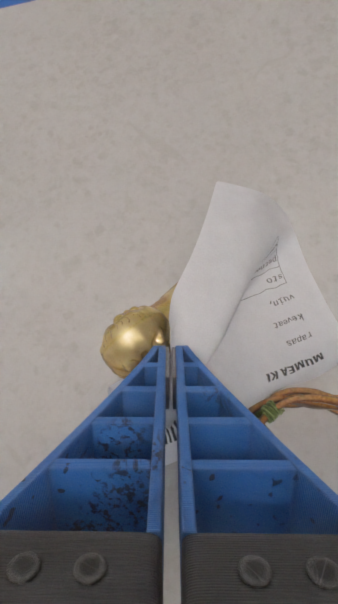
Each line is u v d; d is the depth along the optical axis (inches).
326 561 2.15
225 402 3.90
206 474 2.93
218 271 5.81
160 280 7.78
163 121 8.66
